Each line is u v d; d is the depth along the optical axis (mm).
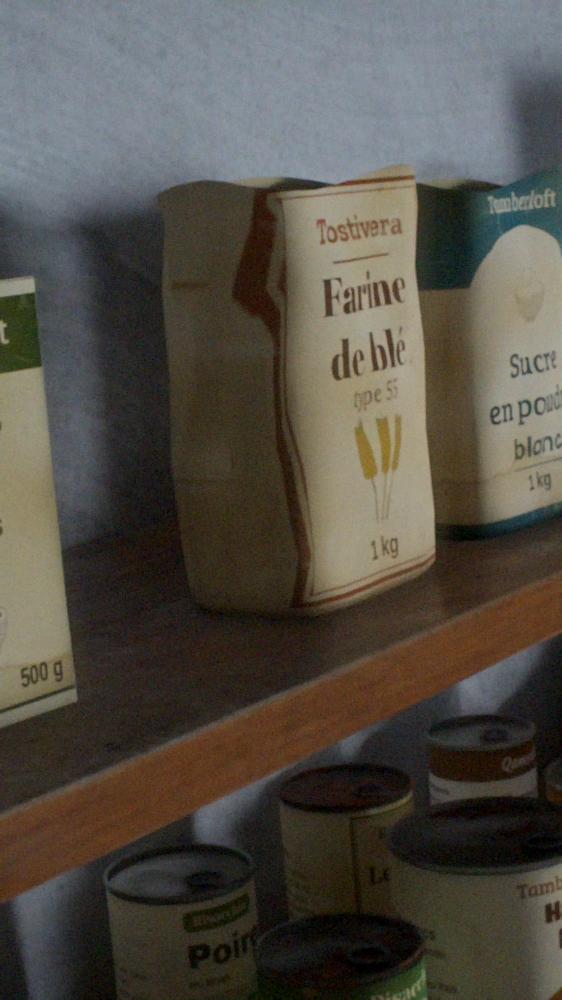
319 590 745
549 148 1337
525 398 879
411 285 797
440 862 861
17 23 925
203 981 869
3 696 630
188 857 925
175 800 597
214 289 738
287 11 1094
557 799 973
